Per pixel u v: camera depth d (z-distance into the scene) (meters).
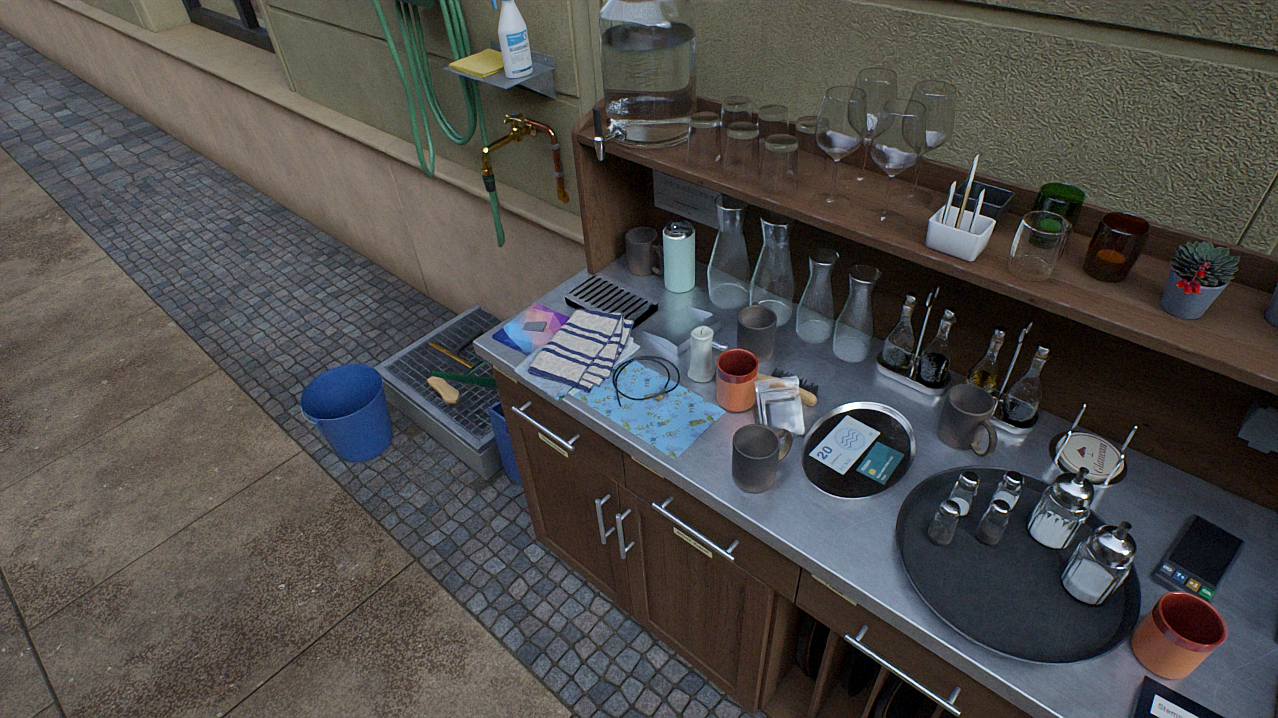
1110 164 1.140
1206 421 1.161
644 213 1.848
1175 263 0.949
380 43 2.486
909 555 1.137
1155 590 1.071
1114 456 1.252
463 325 2.890
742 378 1.339
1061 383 1.305
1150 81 1.044
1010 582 1.091
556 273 2.432
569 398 1.462
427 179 2.708
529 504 2.016
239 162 4.222
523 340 1.607
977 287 1.319
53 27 5.805
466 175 2.485
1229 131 1.010
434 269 3.106
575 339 1.561
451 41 2.050
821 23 1.347
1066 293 1.029
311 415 2.472
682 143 1.476
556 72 1.931
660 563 1.632
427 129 2.380
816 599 1.242
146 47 4.294
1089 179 1.173
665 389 1.464
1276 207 1.021
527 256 2.504
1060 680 0.979
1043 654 1.003
